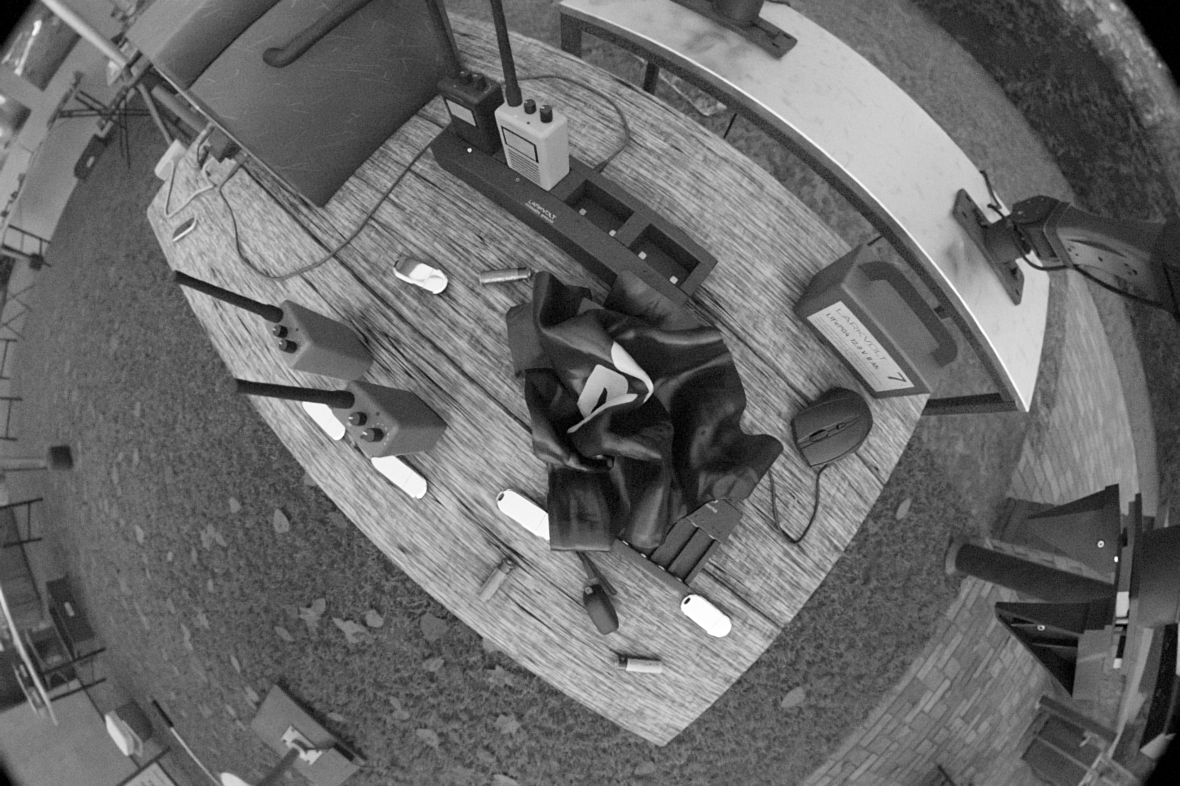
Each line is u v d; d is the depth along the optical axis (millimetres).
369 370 364
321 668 1071
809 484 358
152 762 765
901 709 1052
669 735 343
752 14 317
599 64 1160
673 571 346
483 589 341
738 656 348
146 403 1100
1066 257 188
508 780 1028
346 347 316
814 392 363
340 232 372
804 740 1052
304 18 172
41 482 1063
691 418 325
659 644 350
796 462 359
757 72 344
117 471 1104
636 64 1171
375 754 1030
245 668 1050
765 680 1072
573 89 382
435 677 1075
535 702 1071
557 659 349
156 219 379
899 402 362
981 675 1046
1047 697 932
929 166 340
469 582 353
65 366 1110
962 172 341
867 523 1086
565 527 317
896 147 340
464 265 369
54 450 941
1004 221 277
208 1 89
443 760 1052
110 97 1017
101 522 1083
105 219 1168
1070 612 77
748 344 368
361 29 226
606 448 268
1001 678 1042
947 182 339
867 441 360
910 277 1129
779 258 370
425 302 367
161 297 1148
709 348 301
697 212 372
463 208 373
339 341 310
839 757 1042
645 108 380
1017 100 1128
